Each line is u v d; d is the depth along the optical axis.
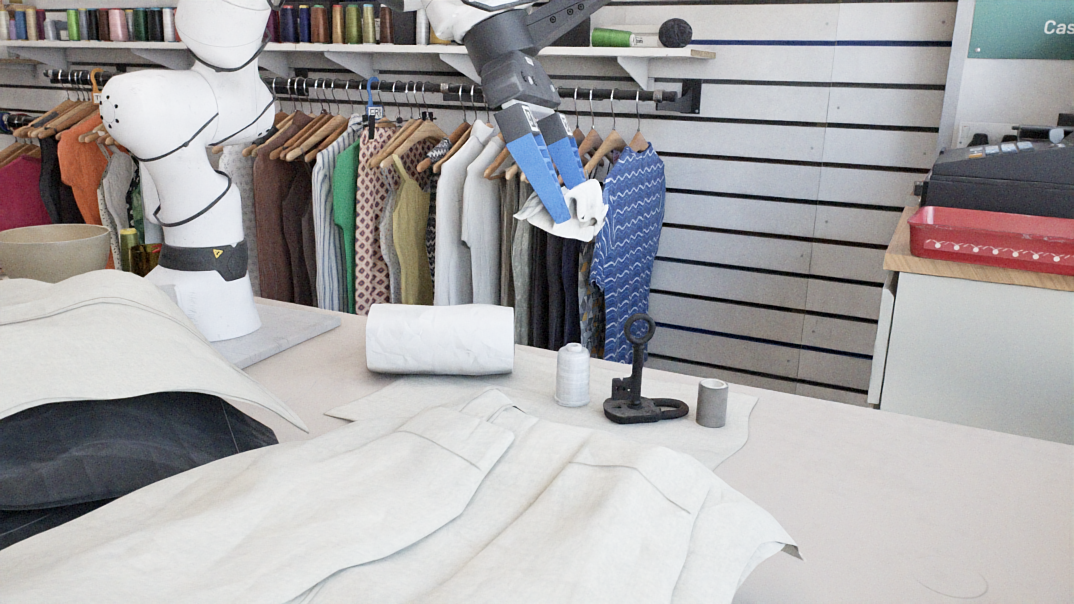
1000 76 1.786
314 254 2.388
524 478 0.532
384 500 0.489
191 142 1.126
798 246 2.181
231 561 0.433
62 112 2.829
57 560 0.445
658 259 2.368
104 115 1.079
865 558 0.729
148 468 0.677
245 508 0.478
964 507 0.822
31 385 0.633
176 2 2.934
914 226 1.160
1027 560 0.733
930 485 0.865
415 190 2.252
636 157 2.003
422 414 0.589
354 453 0.556
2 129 3.361
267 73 2.829
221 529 0.461
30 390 0.630
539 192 0.571
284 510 0.478
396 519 0.477
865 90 2.020
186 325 0.805
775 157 2.152
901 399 1.242
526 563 0.440
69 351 0.672
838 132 2.070
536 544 0.462
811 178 2.125
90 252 1.401
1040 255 1.088
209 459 0.744
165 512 0.539
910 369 1.226
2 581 0.397
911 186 2.026
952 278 1.171
